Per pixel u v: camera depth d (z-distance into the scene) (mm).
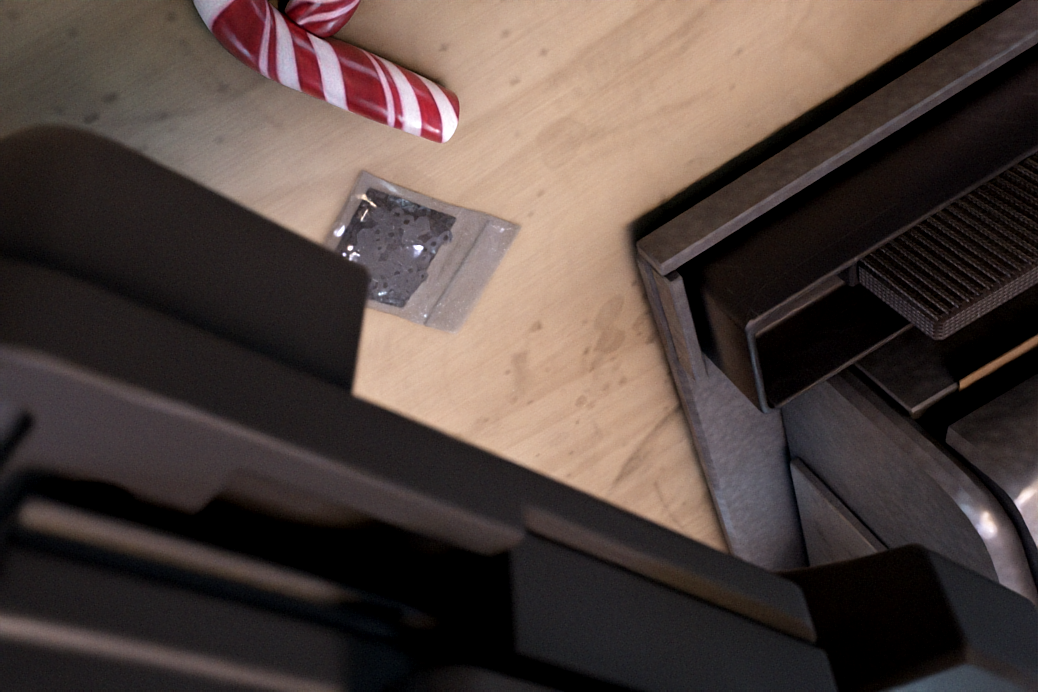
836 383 388
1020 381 388
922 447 359
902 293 350
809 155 359
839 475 448
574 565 57
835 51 363
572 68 314
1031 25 361
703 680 59
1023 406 356
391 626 54
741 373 369
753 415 464
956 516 358
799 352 388
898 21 368
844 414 396
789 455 505
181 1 249
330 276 57
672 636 59
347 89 265
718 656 61
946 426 389
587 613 55
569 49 309
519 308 375
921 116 364
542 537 57
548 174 338
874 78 381
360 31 275
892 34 371
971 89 364
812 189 360
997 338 376
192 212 52
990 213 358
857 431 394
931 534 390
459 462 53
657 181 364
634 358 428
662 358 437
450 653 55
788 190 354
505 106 312
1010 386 387
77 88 252
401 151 305
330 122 288
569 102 322
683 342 383
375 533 56
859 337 383
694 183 374
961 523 358
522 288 368
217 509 54
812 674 67
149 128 266
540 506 56
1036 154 366
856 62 371
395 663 52
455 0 281
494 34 294
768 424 476
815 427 438
